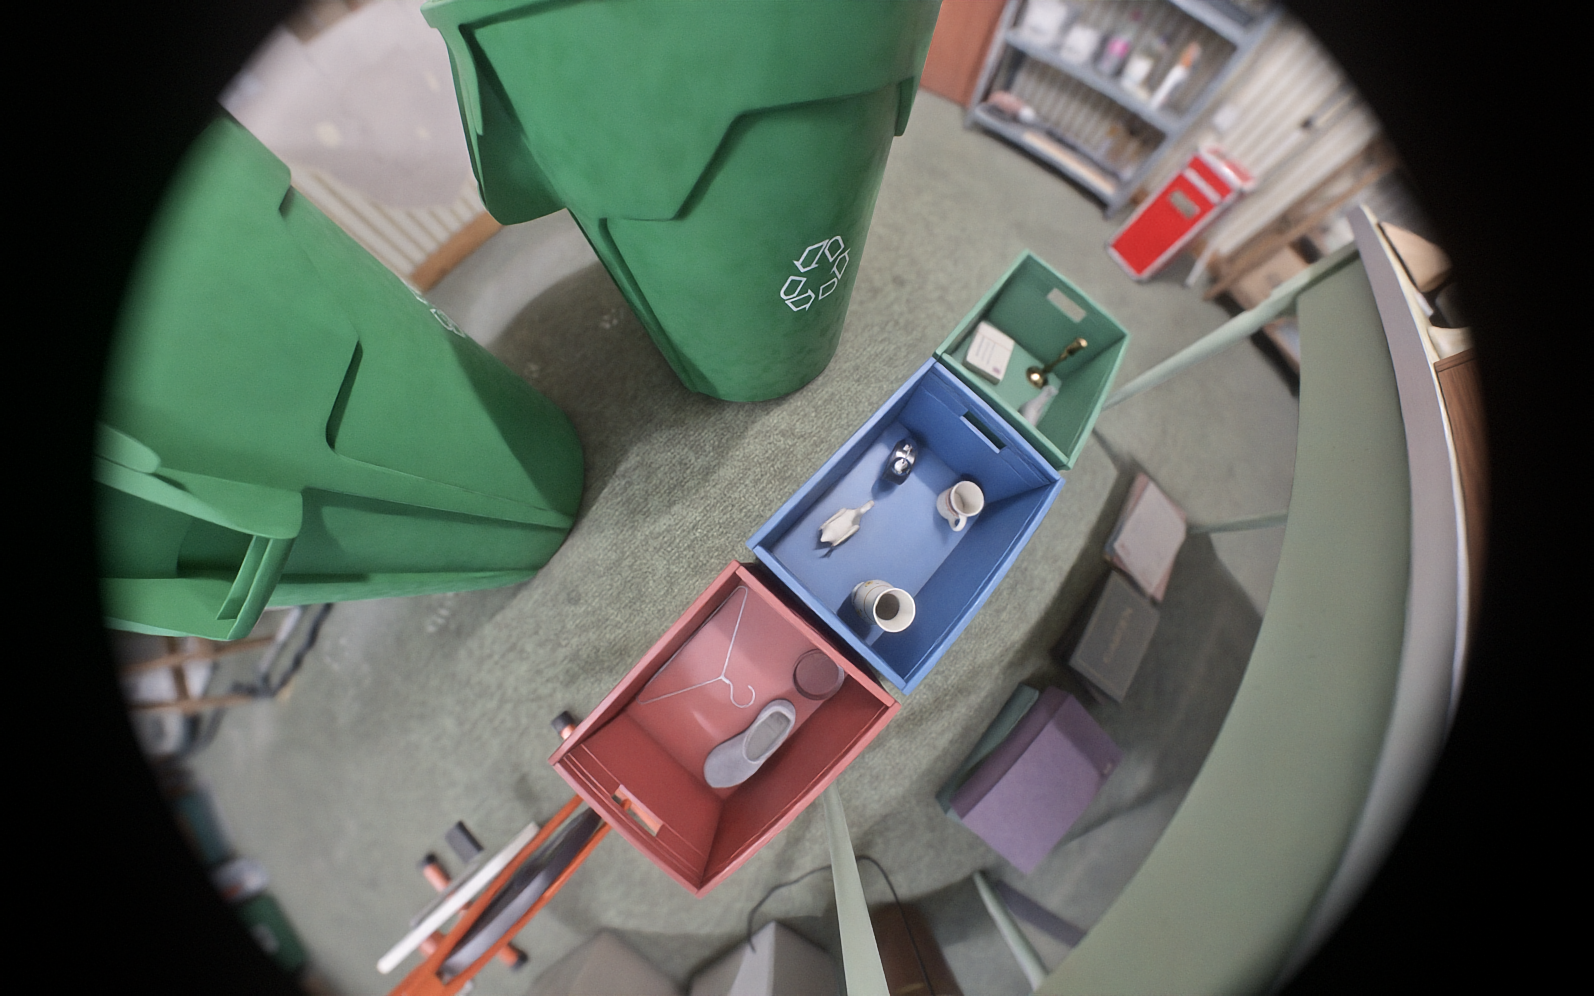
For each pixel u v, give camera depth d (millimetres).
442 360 391
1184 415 906
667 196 294
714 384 775
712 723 694
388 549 350
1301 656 144
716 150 252
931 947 469
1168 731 681
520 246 1017
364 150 527
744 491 821
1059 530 811
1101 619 696
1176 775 648
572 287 962
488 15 114
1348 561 140
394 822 579
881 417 579
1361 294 186
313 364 202
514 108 204
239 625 146
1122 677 663
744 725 695
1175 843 142
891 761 688
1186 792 632
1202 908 98
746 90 203
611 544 788
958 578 637
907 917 552
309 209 192
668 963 542
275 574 168
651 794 530
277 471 187
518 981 485
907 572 774
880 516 801
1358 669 102
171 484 98
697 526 801
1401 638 84
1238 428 907
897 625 554
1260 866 89
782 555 779
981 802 538
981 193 1106
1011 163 1182
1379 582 111
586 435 848
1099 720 699
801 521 796
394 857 549
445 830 593
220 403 129
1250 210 806
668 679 713
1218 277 995
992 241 1037
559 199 326
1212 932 84
